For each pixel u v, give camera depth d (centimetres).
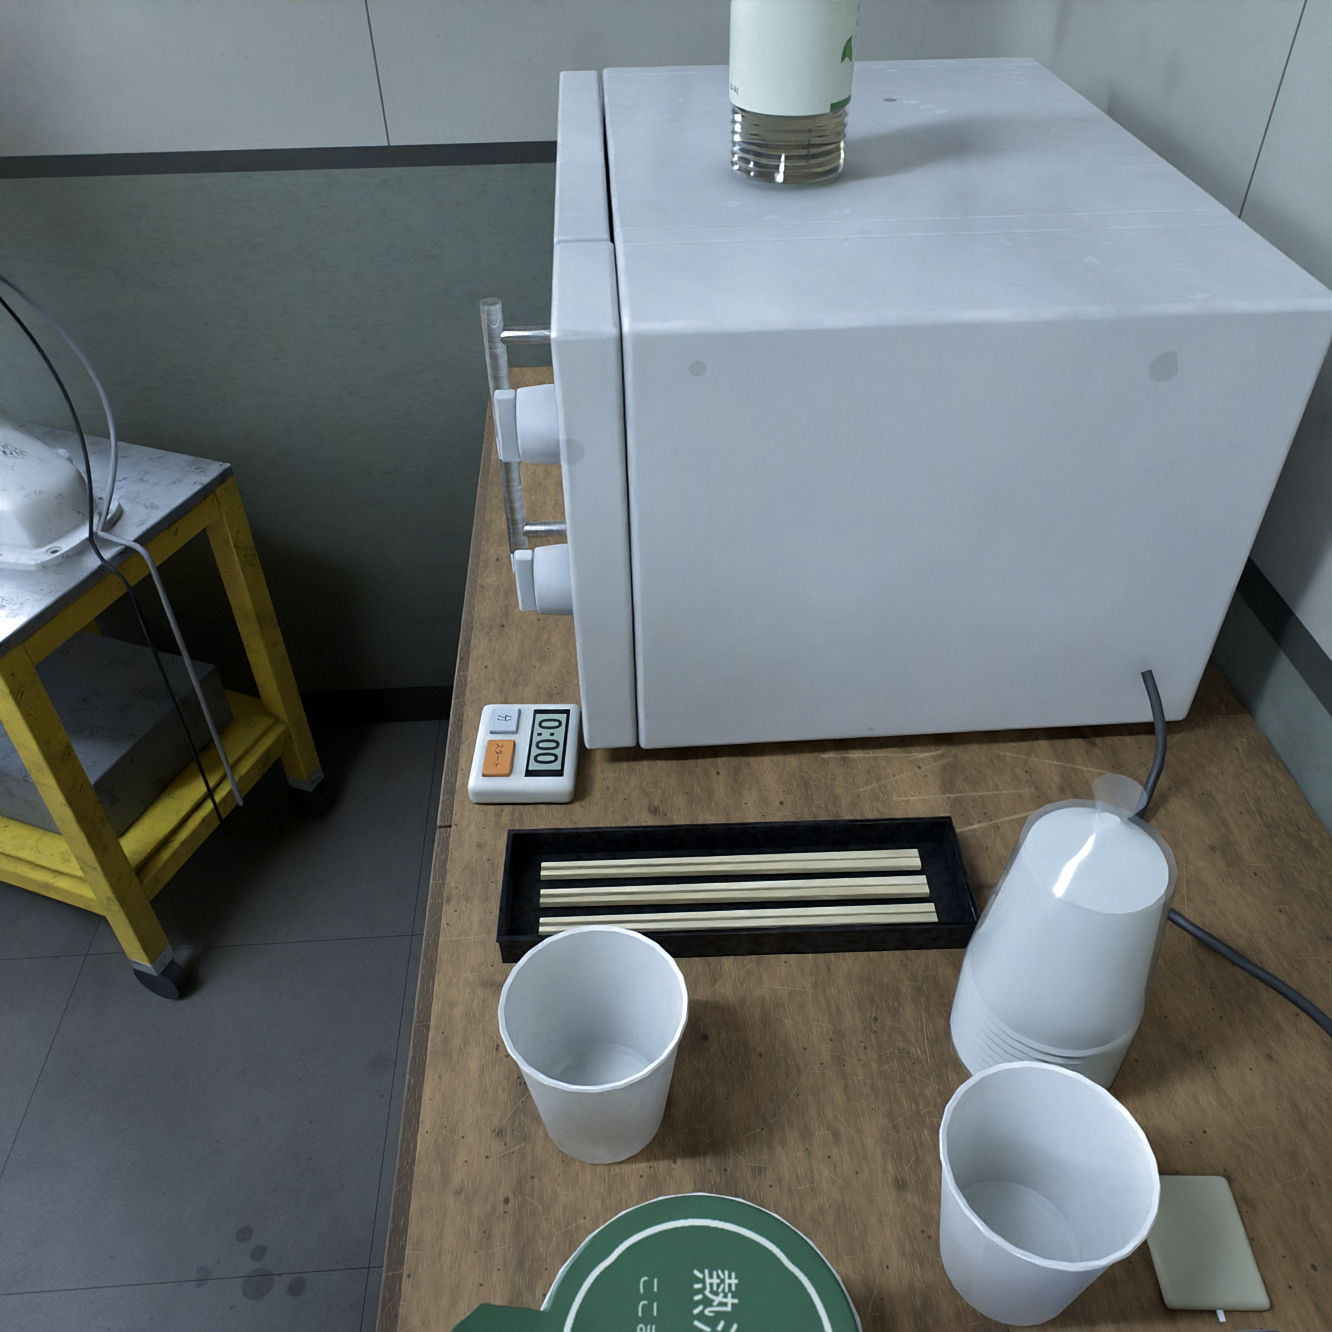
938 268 53.9
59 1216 131.4
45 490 123.6
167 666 156.5
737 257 55.2
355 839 174.6
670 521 55.8
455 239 143.1
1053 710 65.9
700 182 63.7
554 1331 33.6
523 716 67.8
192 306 146.3
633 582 58.3
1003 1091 43.9
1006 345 51.0
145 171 135.4
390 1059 146.3
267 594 152.5
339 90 131.3
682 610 59.4
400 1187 50.4
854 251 55.6
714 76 81.6
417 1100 53.5
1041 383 52.3
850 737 66.3
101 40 126.4
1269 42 64.8
